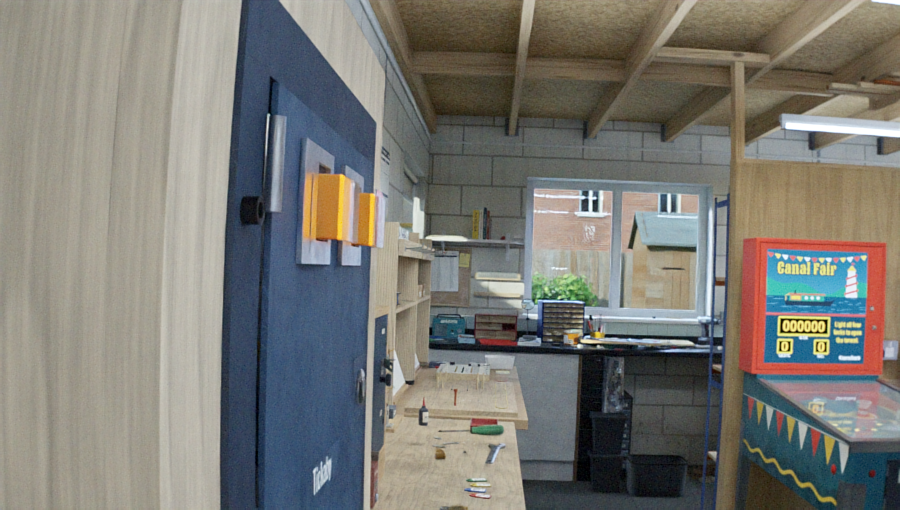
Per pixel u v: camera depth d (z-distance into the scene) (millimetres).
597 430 4923
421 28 3689
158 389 207
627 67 3990
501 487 1800
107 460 207
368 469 592
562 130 5789
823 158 5682
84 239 209
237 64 260
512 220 5785
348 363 463
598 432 4923
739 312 3411
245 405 275
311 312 363
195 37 222
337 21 422
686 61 3523
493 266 5780
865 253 3107
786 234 3412
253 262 282
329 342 406
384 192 3538
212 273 248
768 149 5722
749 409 3162
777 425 2821
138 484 207
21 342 209
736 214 3424
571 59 4072
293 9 330
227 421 256
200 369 238
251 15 264
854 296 3103
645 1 3163
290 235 321
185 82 217
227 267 258
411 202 5423
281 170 288
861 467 2179
